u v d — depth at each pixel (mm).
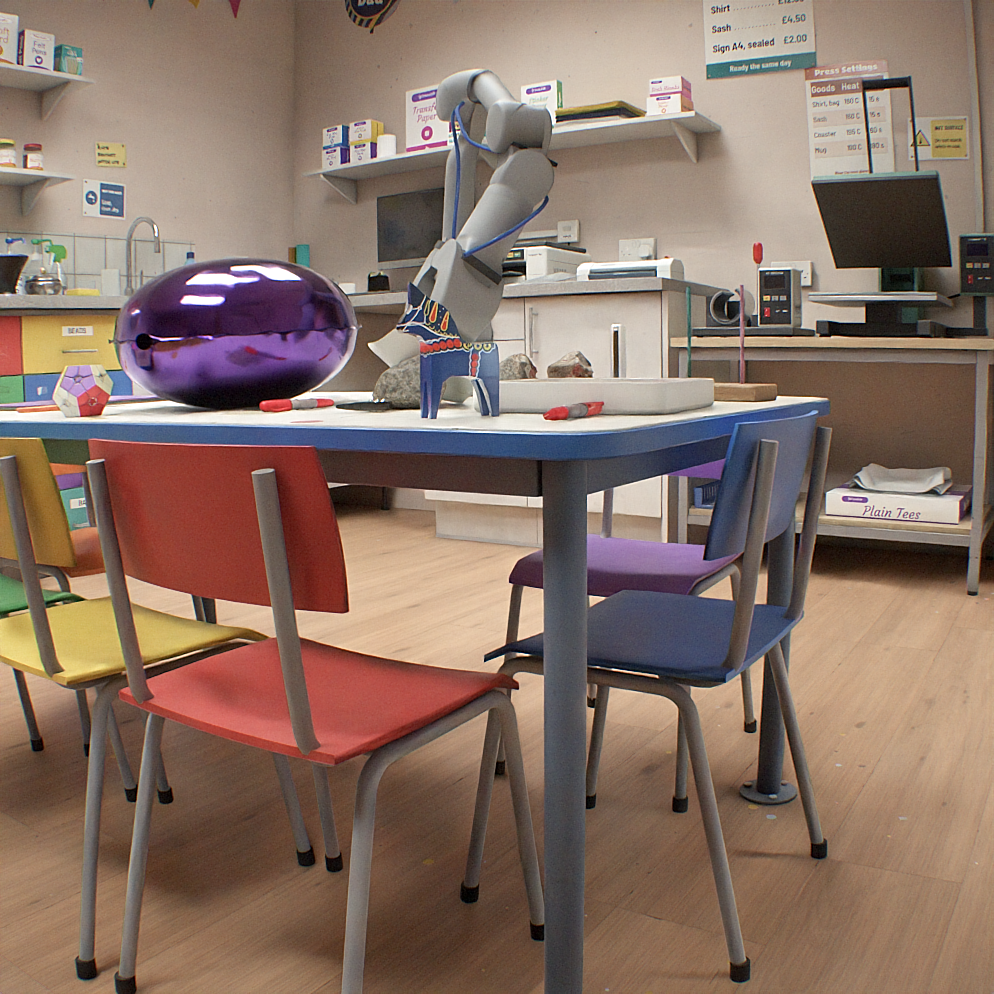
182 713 874
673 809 1390
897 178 2618
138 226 3811
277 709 901
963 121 2935
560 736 841
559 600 823
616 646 1089
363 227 4344
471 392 1176
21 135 3296
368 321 4125
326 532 748
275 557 742
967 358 2522
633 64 3545
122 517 873
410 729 847
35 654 1055
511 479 843
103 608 1264
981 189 2929
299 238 4562
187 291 1177
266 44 4290
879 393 3236
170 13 3801
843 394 3306
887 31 3020
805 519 1141
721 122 3398
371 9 4143
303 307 1214
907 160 3063
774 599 1380
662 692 994
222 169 4160
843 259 2989
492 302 1160
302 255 4357
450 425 831
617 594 1317
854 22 3076
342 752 780
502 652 1098
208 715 874
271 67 4336
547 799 858
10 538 985
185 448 774
